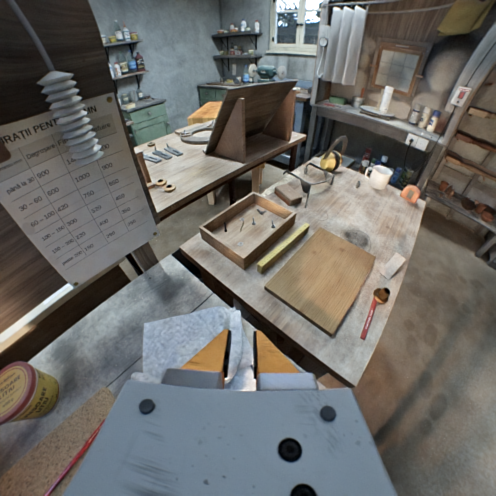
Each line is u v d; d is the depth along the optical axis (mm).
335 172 978
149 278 512
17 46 158
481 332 1137
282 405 74
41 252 284
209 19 2247
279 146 944
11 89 169
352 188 881
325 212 763
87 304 594
